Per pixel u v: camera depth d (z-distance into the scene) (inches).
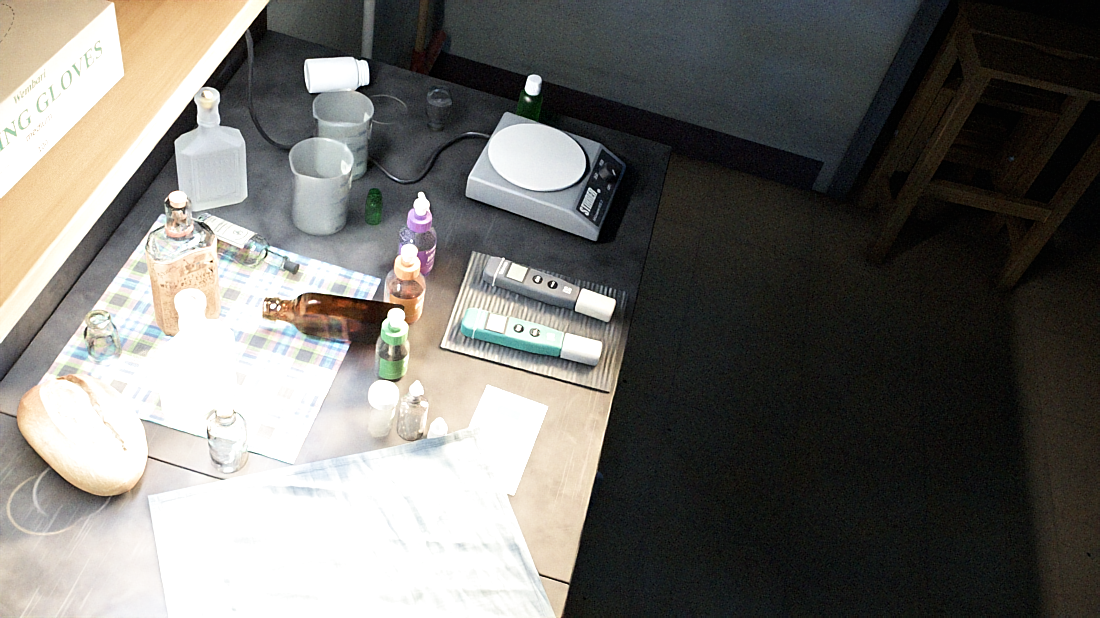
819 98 111.85
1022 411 103.32
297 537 42.22
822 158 117.07
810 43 107.62
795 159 117.78
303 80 61.04
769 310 106.34
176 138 55.16
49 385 41.69
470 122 61.20
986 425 101.27
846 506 92.14
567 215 55.36
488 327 50.03
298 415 45.96
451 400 48.01
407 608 41.07
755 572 86.21
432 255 51.64
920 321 109.16
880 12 103.60
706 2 107.02
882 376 103.10
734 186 118.26
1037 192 127.61
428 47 108.08
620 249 56.44
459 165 58.59
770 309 106.46
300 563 41.52
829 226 116.59
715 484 91.24
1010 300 113.79
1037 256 119.54
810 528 89.98
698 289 106.53
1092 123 139.96
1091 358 110.03
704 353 100.99
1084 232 124.02
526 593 42.36
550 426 48.02
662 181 60.75
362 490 44.12
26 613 38.44
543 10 111.88
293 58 62.21
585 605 81.65
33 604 38.70
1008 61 95.90
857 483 94.00
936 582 88.64
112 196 30.48
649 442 92.94
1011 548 92.29
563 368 50.23
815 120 113.85
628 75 115.16
